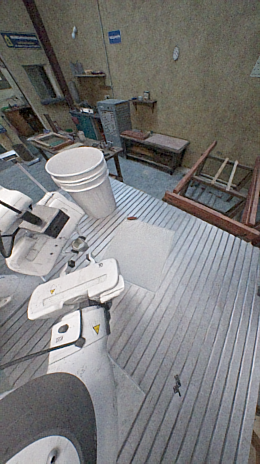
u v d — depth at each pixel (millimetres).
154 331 446
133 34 1545
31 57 2227
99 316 176
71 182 453
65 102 3072
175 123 2137
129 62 1814
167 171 2609
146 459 285
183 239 659
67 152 548
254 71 1240
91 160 614
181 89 1725
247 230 908
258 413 606
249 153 1834
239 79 1347
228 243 642
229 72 1350
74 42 2002
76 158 590
